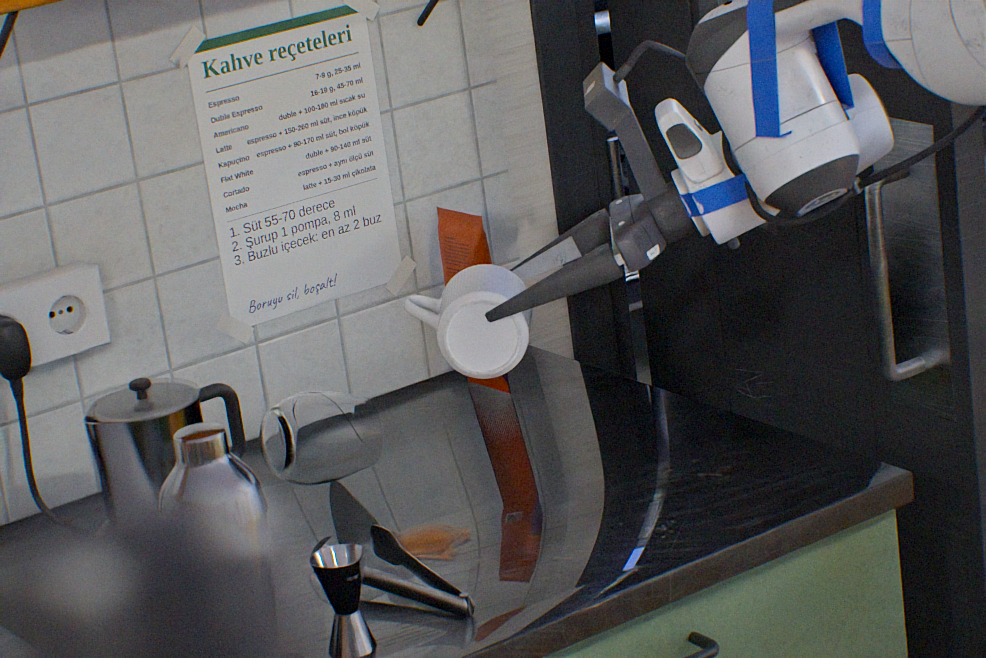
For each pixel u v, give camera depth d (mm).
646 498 2367
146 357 2568
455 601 2163
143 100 2513
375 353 2724
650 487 2392
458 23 2706
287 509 2456
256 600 185
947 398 2508
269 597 186
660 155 2802
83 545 184
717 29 2087
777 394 2743
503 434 2577
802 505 2305
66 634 183
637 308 5287
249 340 2632
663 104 2204
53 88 2456
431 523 2373
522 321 2214
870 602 2378
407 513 2407
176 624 181
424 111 2702
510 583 2222
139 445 2204
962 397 2491
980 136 2419
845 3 1987
